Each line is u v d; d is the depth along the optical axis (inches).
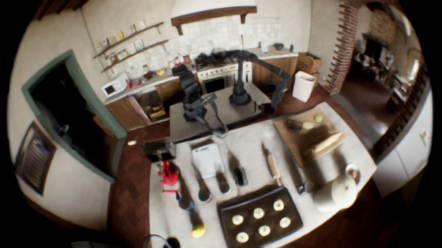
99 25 48.13
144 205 50.35
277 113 84.73
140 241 34.57
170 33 71.97
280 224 16.64
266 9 70.00
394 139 25.25
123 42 65.04
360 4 24.89
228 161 29.15
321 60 82.11
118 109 75.95
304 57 88.30
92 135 100.46
